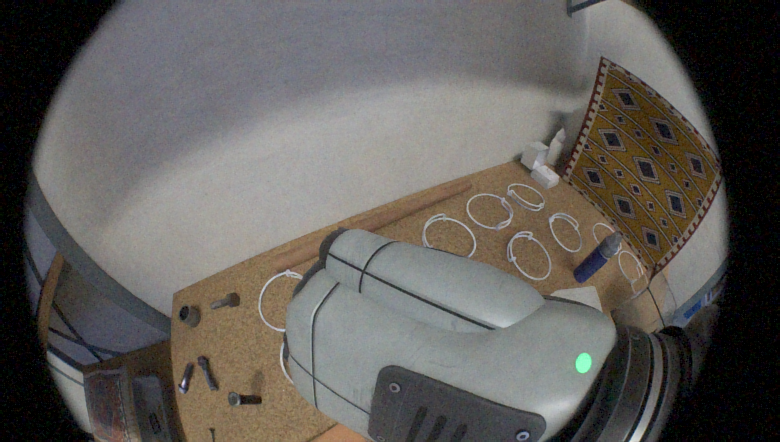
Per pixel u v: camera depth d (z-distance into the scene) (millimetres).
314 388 59
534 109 286
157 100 88
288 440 124
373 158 244
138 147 101
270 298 222
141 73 60
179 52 72
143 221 145
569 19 127
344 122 196
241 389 154
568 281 197
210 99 119
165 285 213
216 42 86
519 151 360
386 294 51
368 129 213
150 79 70
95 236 101
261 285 233
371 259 55
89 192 75
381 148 238
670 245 105
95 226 97
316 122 184
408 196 311
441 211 287
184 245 197
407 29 140
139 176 117
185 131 124
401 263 52
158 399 186
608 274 188
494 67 200
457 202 296
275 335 194
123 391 154
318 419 140
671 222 100
